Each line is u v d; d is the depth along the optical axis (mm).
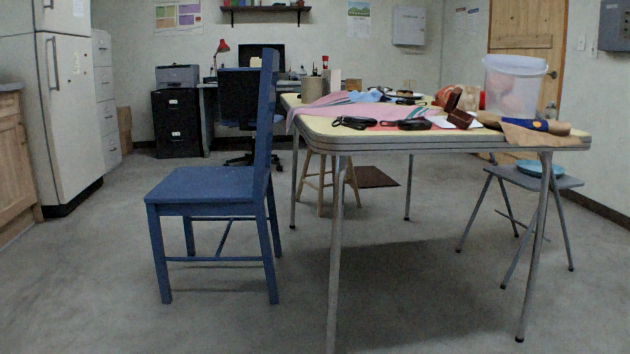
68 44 2007
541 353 1043
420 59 4297
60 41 1899
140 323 1196
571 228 1979
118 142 3306
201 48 3819
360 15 4005
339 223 871
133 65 3729
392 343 1150
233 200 1211
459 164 3408
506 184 2817
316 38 4011
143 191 2576
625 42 1747
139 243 1792
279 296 1408
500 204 2383
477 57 3572
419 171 3153
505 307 1305
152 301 1330
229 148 3978
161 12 3604
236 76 2695
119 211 2195
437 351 1103
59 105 1944
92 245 1737
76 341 1057
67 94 2043
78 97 2202
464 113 825
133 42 3648
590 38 2106
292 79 3700
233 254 1724
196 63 3861
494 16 3191
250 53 3740
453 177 2990
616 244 1743
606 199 2103
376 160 3507
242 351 1105
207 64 3888
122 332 1138
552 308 1269
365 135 714
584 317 1190
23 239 1732
